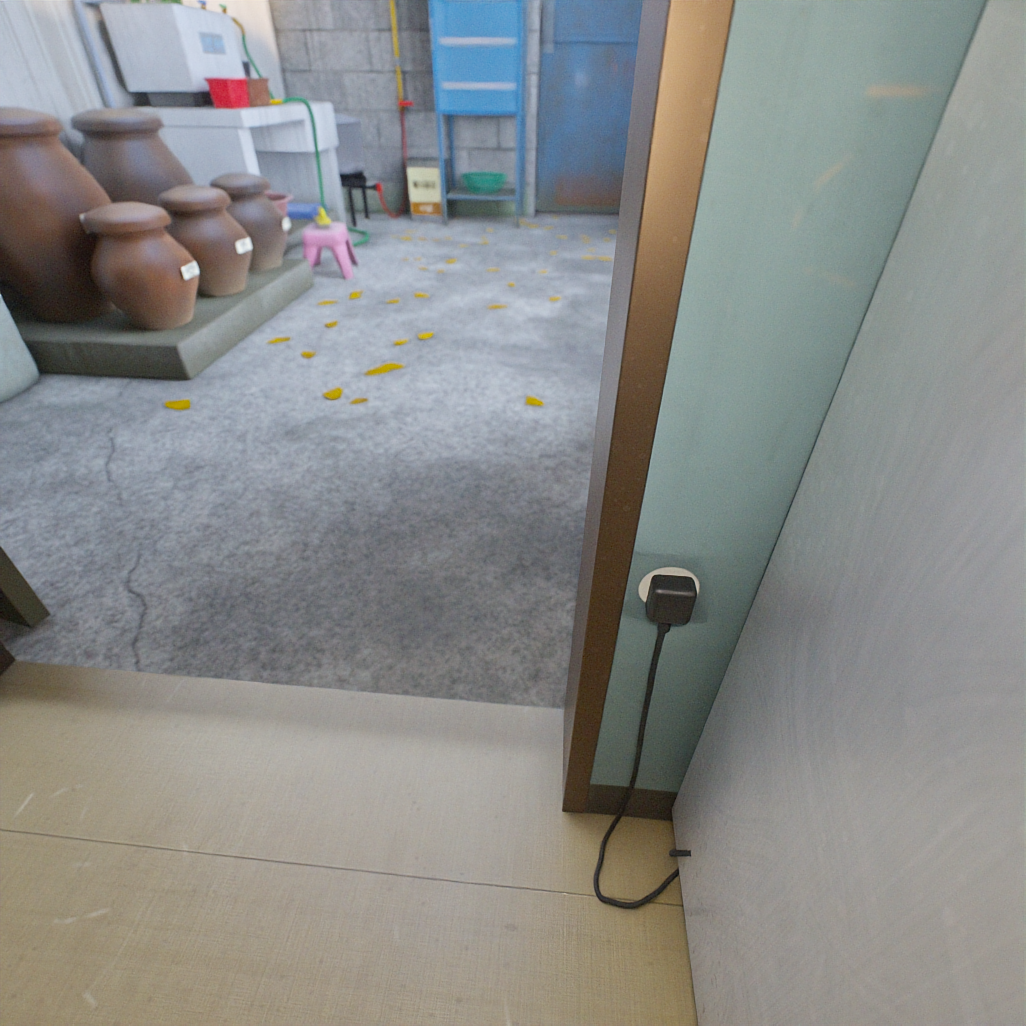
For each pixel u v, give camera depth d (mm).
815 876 307
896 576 253
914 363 249
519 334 2110
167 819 721
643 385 362
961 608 212
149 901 649
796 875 329
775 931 351
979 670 201
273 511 1236
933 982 213
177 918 636
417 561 1112
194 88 2270
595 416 1599
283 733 818
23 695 863
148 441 1469
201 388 1722
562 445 1470
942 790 215
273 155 3183
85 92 2161
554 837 708
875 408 278
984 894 192
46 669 902
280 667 909
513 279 2693
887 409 268
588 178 3820
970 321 216
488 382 1773
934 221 242
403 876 672
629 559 454
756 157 283
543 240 3357
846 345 336
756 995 373
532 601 1029
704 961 485
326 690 876
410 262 2928
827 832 297
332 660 921
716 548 441
